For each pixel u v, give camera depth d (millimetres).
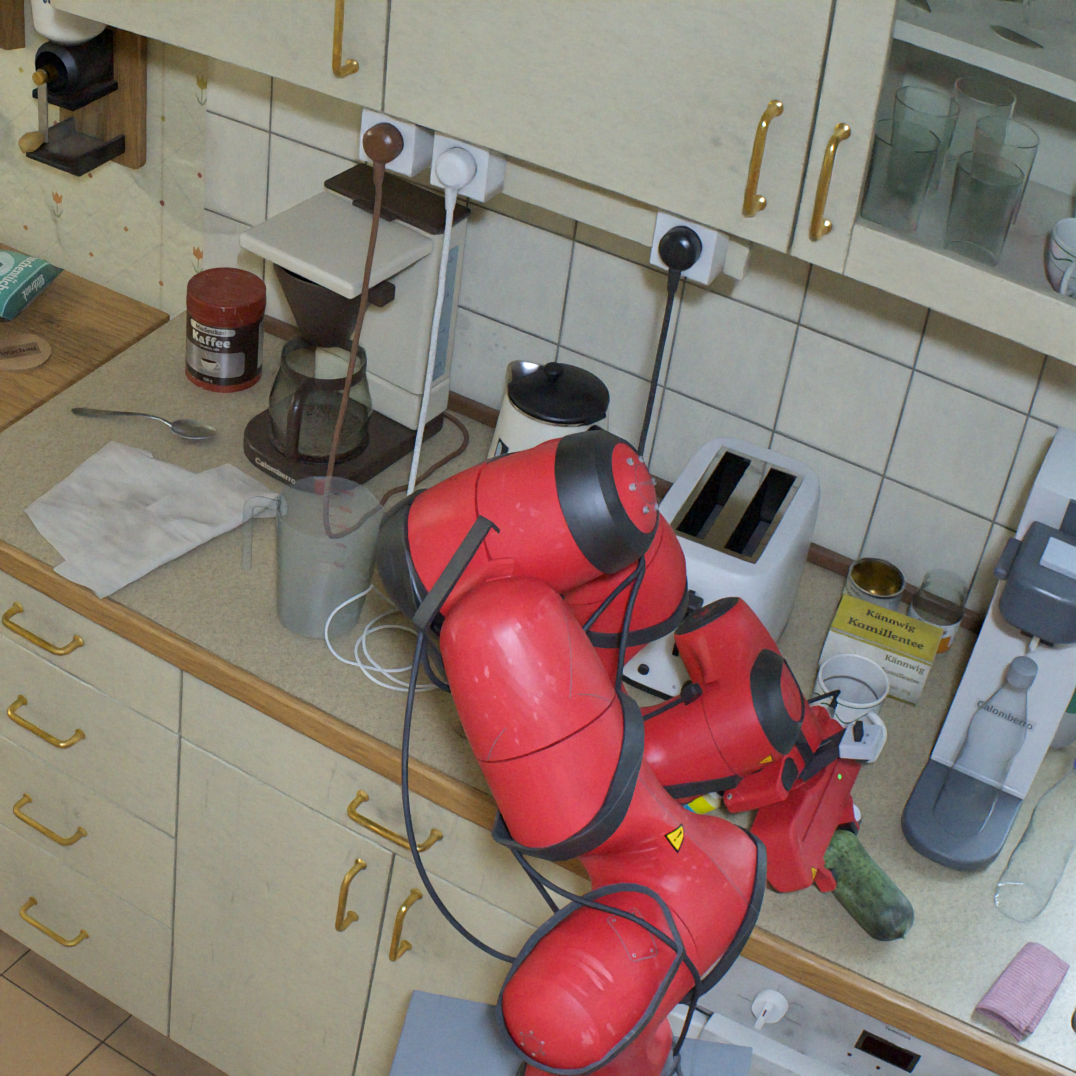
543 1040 1118
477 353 2241
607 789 1147
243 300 2276
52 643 2112
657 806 1166
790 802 1521
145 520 2090
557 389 1933
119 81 2438
